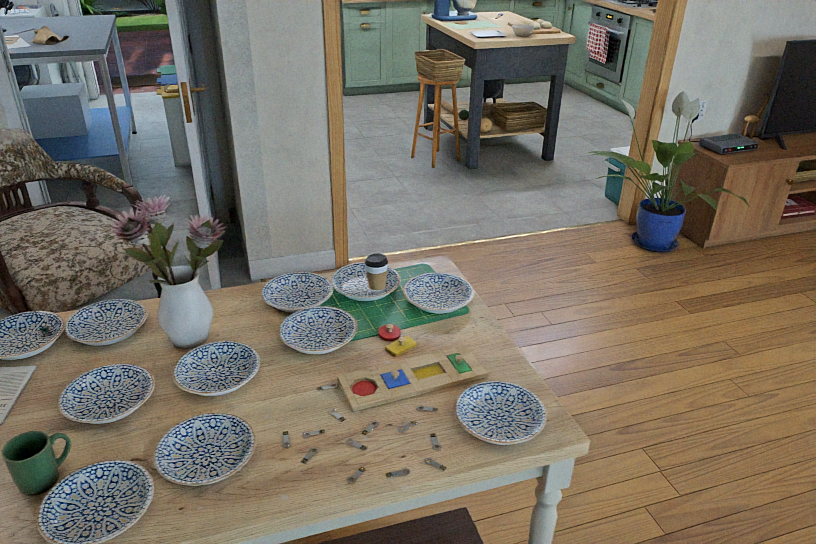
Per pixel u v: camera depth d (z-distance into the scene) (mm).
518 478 1459
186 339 1636
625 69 5815
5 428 1417
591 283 3439
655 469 2345
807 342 3018
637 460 2381
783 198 3765
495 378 1585
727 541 2090
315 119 3117
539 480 1496
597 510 2187
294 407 1487
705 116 3832
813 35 3790
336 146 3198
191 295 1602
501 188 4500
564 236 3897
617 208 4248
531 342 2987
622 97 5914
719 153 3628
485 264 3595
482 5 6312
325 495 1275
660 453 2412
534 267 3574
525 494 2240
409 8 6111
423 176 4663
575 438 1417
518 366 1626
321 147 3194
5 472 1312
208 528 1206
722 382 2765
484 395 1515
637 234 3810
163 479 1303
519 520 2148
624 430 2511
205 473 1311
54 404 1484
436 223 4020
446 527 1585
